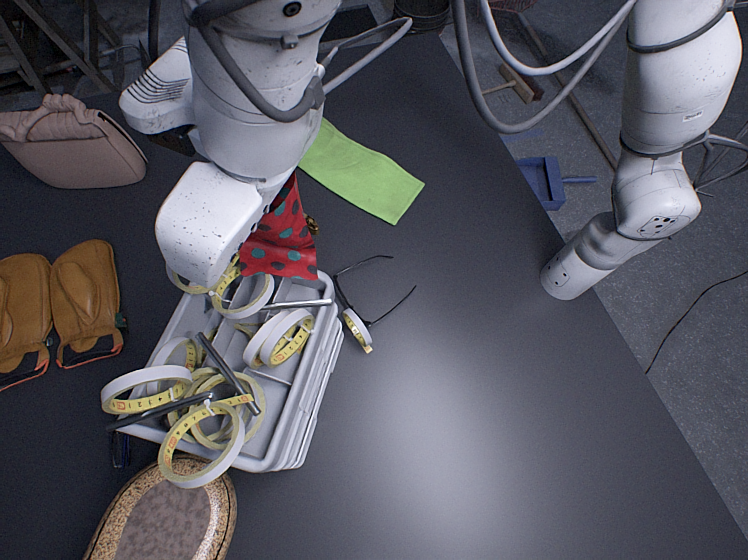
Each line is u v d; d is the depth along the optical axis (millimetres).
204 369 442
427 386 730
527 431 698
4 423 692
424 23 1996
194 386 450
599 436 696
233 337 532
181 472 511
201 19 145
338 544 622
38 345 727
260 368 514
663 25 334
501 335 774
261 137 231
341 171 936
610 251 625
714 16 330
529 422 704
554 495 655
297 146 259
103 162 843
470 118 1029
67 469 662
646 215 536
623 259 642
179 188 265
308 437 660
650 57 354
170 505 488
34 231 863
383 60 1124
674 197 518
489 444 688
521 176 947
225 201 271
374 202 904
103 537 454
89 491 649
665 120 393
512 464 675
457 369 744
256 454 470
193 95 230
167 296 801
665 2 323
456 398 721
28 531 624
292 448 567
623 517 643
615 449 687
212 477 345
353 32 2525
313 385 605
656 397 726
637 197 546
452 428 698
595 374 743
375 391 724
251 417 444
